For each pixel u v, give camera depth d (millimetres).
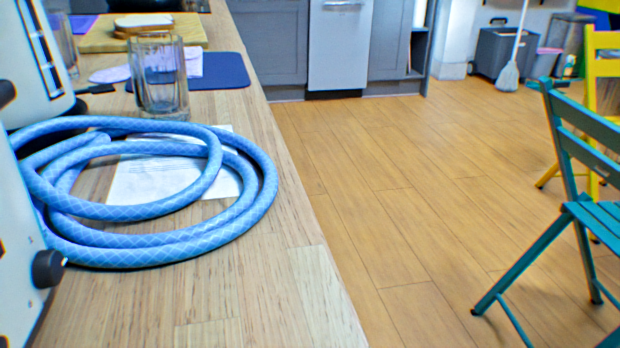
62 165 423
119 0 1294
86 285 316
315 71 3183
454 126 2987
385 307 1529
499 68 3756
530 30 4108
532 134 2900
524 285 1643
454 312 1517
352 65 3226
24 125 478
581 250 1452
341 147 2651
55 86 502
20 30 458
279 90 3281
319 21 3026
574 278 1684
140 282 320
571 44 3918
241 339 278
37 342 272
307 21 3031
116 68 771
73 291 311
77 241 349
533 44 3724
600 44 1882
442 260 1757
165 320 290
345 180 2301
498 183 2315
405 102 3385
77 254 327
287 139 2732
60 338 275
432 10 3218
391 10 3137
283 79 3182
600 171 1067
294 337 281
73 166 443
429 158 2552
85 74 759
